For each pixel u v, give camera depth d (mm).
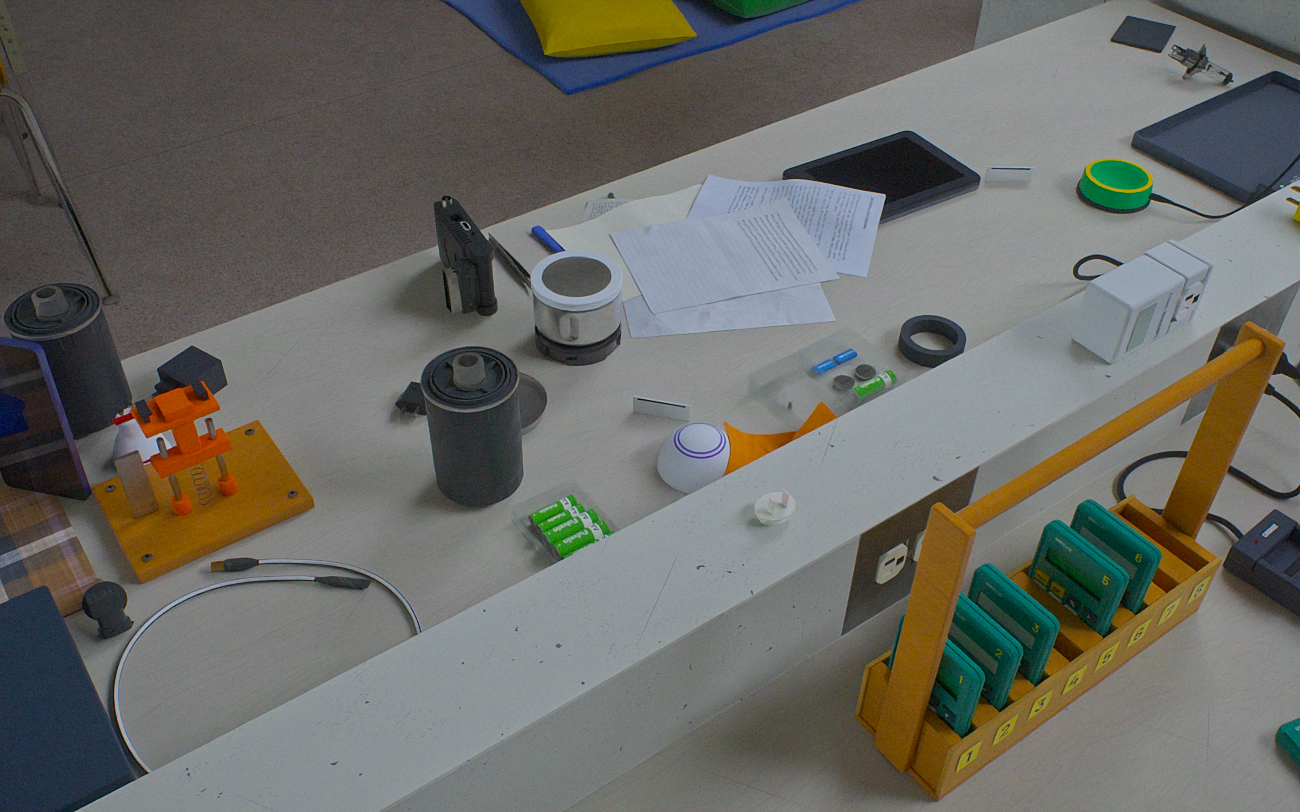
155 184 2845
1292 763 870
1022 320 1249
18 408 986
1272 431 1129
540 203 2802
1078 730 888
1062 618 886
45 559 996
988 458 925
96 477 1069
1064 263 1325
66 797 767
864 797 846
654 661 795
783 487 900
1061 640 880
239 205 2783
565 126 3067
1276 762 870
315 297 1266
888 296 1277
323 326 1230
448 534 1024
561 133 3040
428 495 1057
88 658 926
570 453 1097
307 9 3559
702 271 1302
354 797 710
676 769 861
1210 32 1756
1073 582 881
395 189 2840
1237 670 929
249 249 2654
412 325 1233
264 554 1005
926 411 964
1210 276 1104
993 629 808
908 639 781
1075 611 890
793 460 921
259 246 2662
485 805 770
